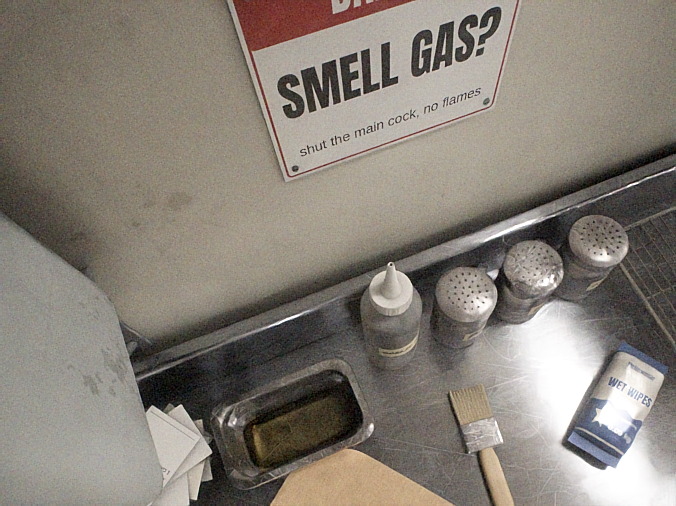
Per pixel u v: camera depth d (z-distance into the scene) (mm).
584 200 554
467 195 506
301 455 517
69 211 320
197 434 511
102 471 241
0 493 181
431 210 504
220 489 545
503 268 528
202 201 360
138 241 371
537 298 529
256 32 262
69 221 327
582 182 588
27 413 200
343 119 342
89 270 369
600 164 565
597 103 453
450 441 562
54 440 210
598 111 465
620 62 413
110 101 265
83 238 345
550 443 561
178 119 291
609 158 561
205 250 413
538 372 587
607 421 535
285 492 539
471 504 541
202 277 446
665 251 637
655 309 612
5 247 234
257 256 452
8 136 260
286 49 277
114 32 236
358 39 290
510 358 592
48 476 203
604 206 583
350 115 341
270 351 568
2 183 282
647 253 612
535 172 521
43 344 232
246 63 277
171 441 503
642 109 494
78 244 349
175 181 333
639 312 611
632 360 558
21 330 219
